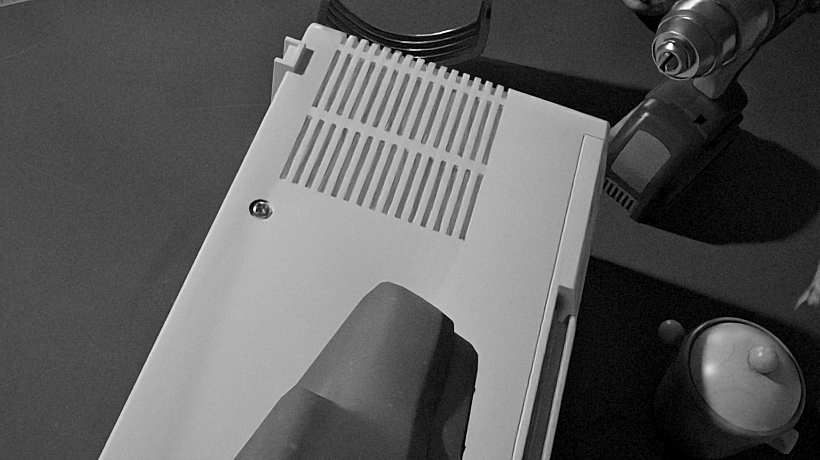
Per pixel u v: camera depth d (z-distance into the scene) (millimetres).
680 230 680
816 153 743
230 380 419
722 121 648
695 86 648
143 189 624
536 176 508
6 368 545
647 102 649
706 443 553
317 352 433
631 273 653
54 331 562
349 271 458
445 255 472
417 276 463
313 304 445
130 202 617
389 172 493
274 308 441
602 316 631
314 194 478
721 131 657
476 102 532
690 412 542
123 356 561
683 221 685
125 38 689
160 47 690
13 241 589
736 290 660
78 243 595
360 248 466
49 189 612
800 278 675
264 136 492
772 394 525
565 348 459
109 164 630
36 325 562
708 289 657
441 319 84
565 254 484
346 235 469
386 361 74
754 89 769
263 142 490
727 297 656
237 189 472
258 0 731
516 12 772
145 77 674
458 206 492
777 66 788
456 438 72
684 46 480
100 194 617
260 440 60
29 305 568
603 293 641
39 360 551
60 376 548
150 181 628
